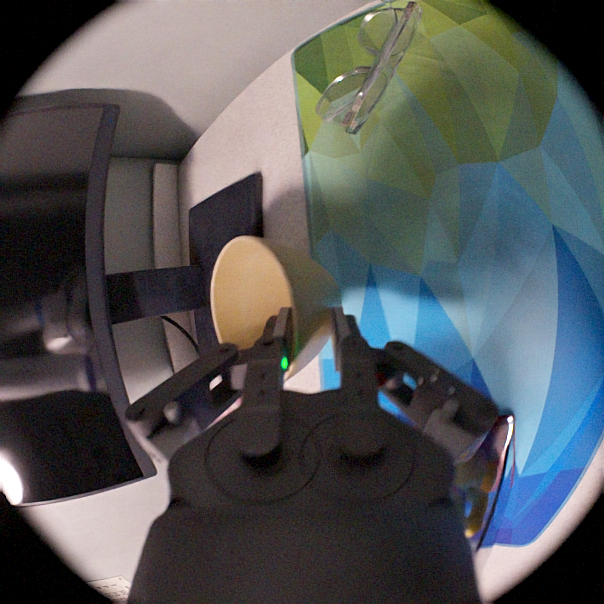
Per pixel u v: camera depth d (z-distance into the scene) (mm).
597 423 59
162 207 392
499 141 94
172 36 133
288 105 201
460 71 91
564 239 80
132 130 283
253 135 243
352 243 180
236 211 256
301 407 77
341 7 129
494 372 119
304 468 56
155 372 397
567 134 57
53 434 150
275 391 76
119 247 358
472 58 80
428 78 109
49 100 115
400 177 145
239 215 253
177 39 141
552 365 91
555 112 57
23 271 132
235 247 170
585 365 73
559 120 58
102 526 233
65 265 171
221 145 292
